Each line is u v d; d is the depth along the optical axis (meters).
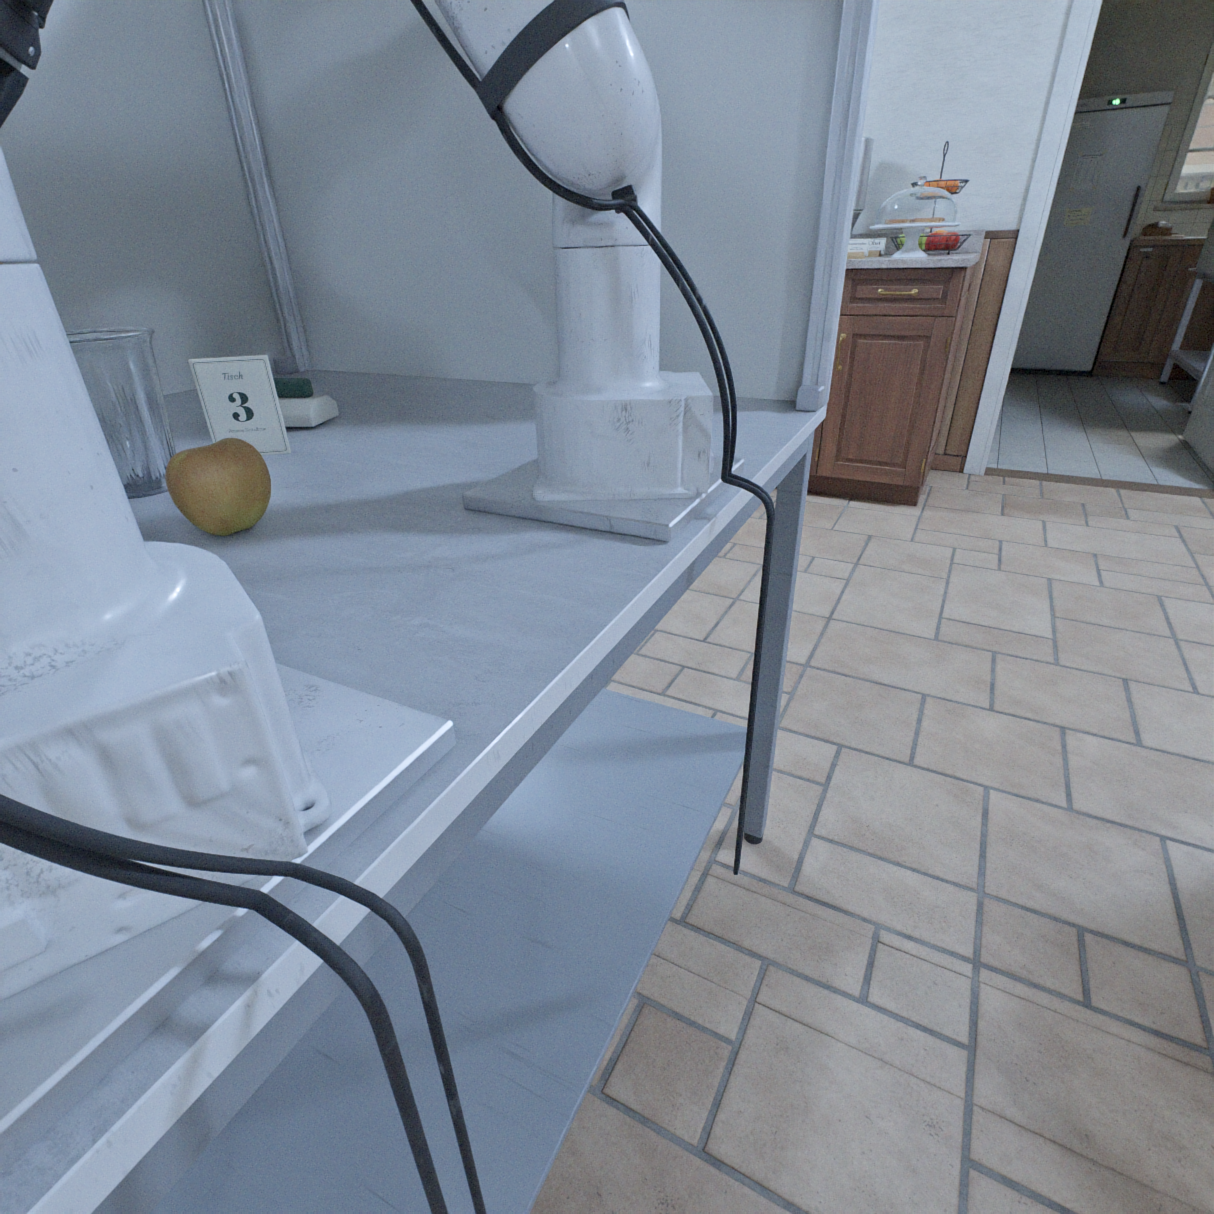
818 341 0.829
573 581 0.427
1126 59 4.695
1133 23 4.609
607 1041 0.702
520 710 0.309
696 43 0.773
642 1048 0.912
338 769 0.256
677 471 0.514
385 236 1.070
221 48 1.031
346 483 0.625
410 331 1.127
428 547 0.483
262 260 1.167
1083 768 1.366
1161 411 4.049
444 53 0.906
